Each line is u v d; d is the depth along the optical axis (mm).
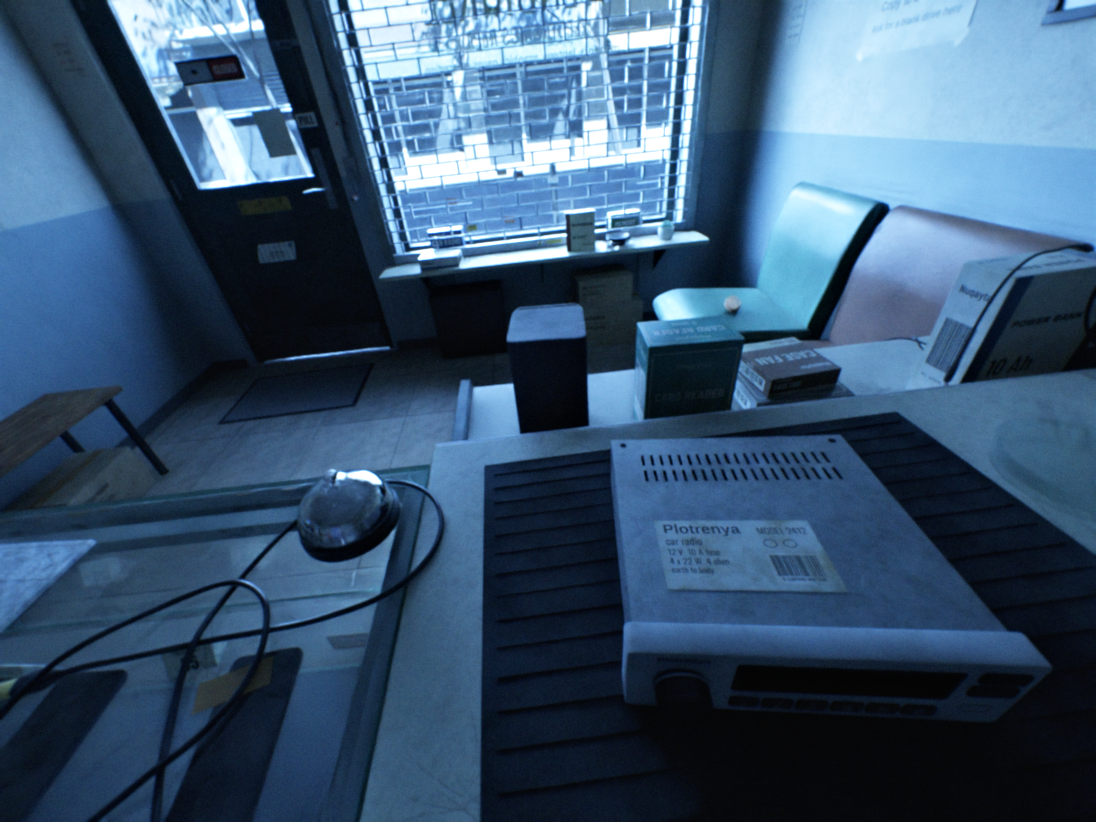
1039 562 289
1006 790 201
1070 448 374
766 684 217
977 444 388
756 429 435
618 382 719
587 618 288
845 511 276
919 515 328
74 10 1930
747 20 2048
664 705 213
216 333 2763
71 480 1706
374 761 238
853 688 212
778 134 2017
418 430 2112
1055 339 518
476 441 467
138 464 1908
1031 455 372
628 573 254
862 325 1387
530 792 217
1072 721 219
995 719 219
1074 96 963
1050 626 256
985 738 217
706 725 233
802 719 231
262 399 2512
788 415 449
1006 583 280
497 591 310
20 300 1809
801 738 224
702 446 343
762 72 2085
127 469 1853
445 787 225
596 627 282
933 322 1165
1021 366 535
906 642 204
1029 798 198
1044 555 293
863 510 276
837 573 241
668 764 220
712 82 2175
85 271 2094
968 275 509
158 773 238
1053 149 1011
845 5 1554
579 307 565
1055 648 247
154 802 227
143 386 2335
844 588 233
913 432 403
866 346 736
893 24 1374
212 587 334
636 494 306
